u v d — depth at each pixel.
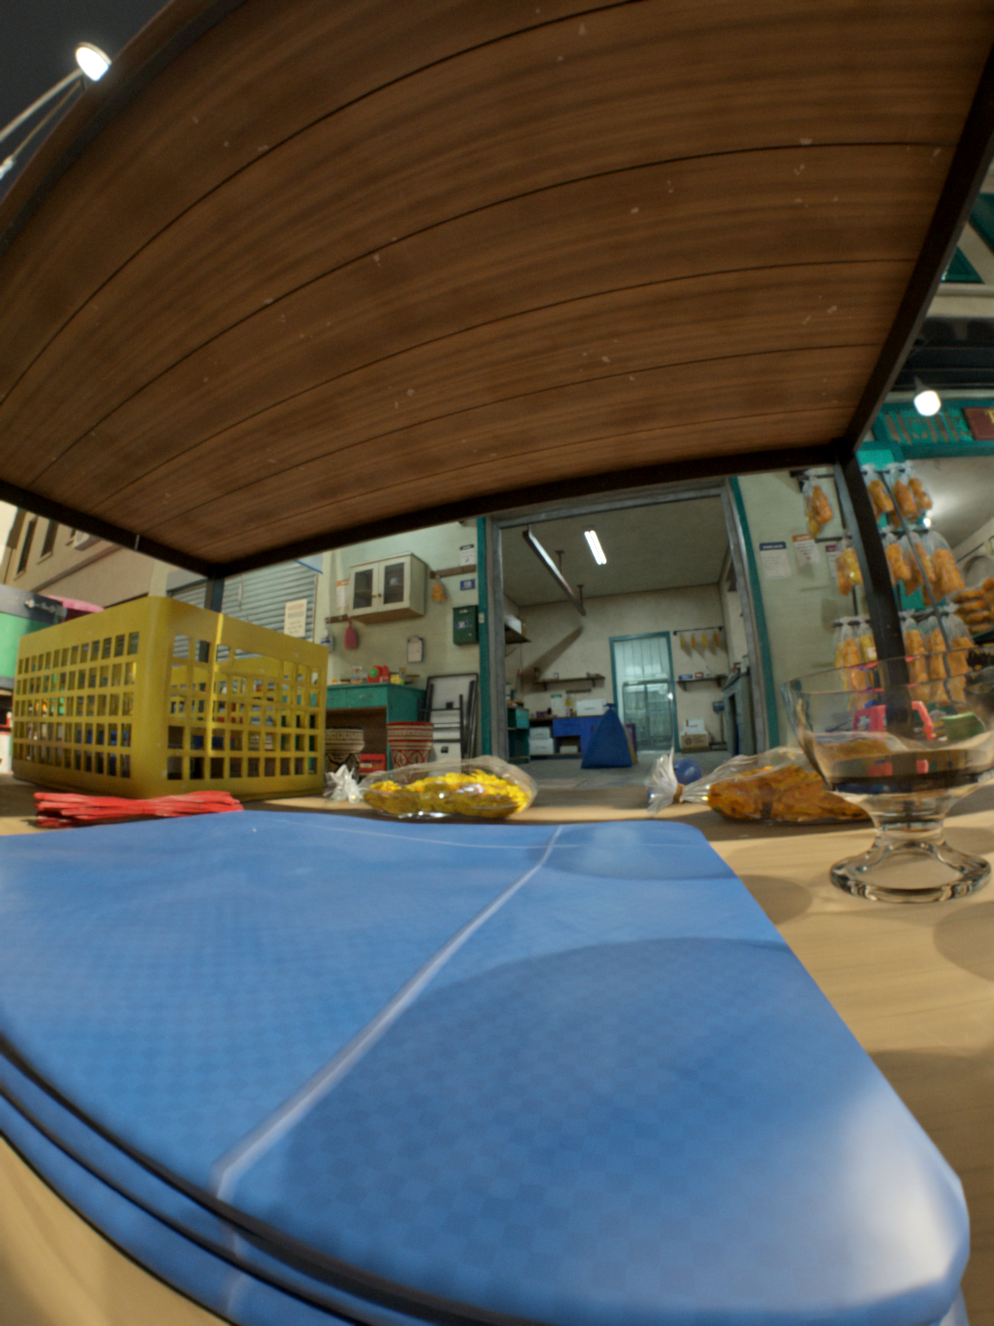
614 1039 0.062
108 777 0.451
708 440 0.710
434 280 0.424
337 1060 0.056
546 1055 0.060
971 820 0.215
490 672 3.864
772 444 0.704
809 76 0.180
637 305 0.456
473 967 0.090
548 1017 0.071
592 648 8.944
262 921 0.102
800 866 0.209
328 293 0.427
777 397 0.588
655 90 0.220
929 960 0.092
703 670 8.143
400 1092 0.051
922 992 0.079
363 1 0.154
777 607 3.156
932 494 4.637
